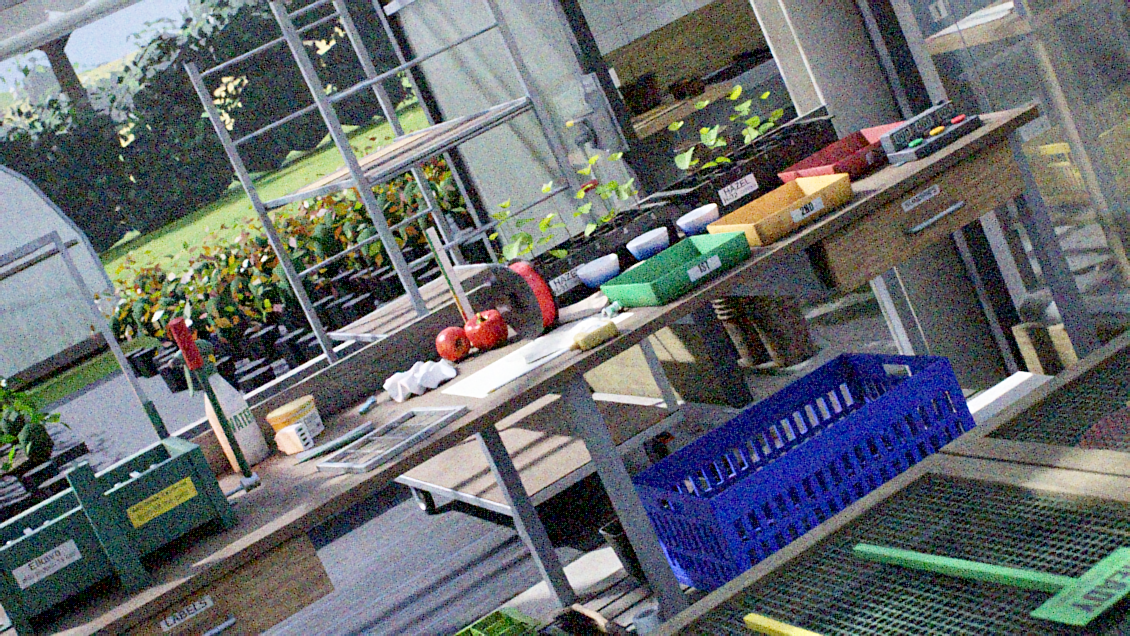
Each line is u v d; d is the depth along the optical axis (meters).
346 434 3.383
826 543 1.996
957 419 3.514
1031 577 1.651
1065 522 1.769
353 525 6.466
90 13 6.461
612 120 5.416
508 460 3.775
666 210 3.682
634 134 5.480
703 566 3.492
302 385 3.657
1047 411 2.108
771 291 3.568
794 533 3.616
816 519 3.395
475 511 5.896
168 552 3.103
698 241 3.449
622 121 5.464
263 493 3.221
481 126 4.953
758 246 3.348
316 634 5.374
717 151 5.703
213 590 2.879
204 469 3.043
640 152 5.488
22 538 2.939
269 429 3.632
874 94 4.162
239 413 3.514
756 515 3.346
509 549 5.317
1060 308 3.574
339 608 5.528
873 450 3.878
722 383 5.657
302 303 6.065
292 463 3.368
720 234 3.362
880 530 1.968
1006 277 4.222
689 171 5.757
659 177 7.260
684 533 3.502
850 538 1.985
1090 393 2.132
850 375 3.870
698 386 5.876
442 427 3.073
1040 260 3.556
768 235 3.307
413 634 4.956
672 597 3.225
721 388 5.723
